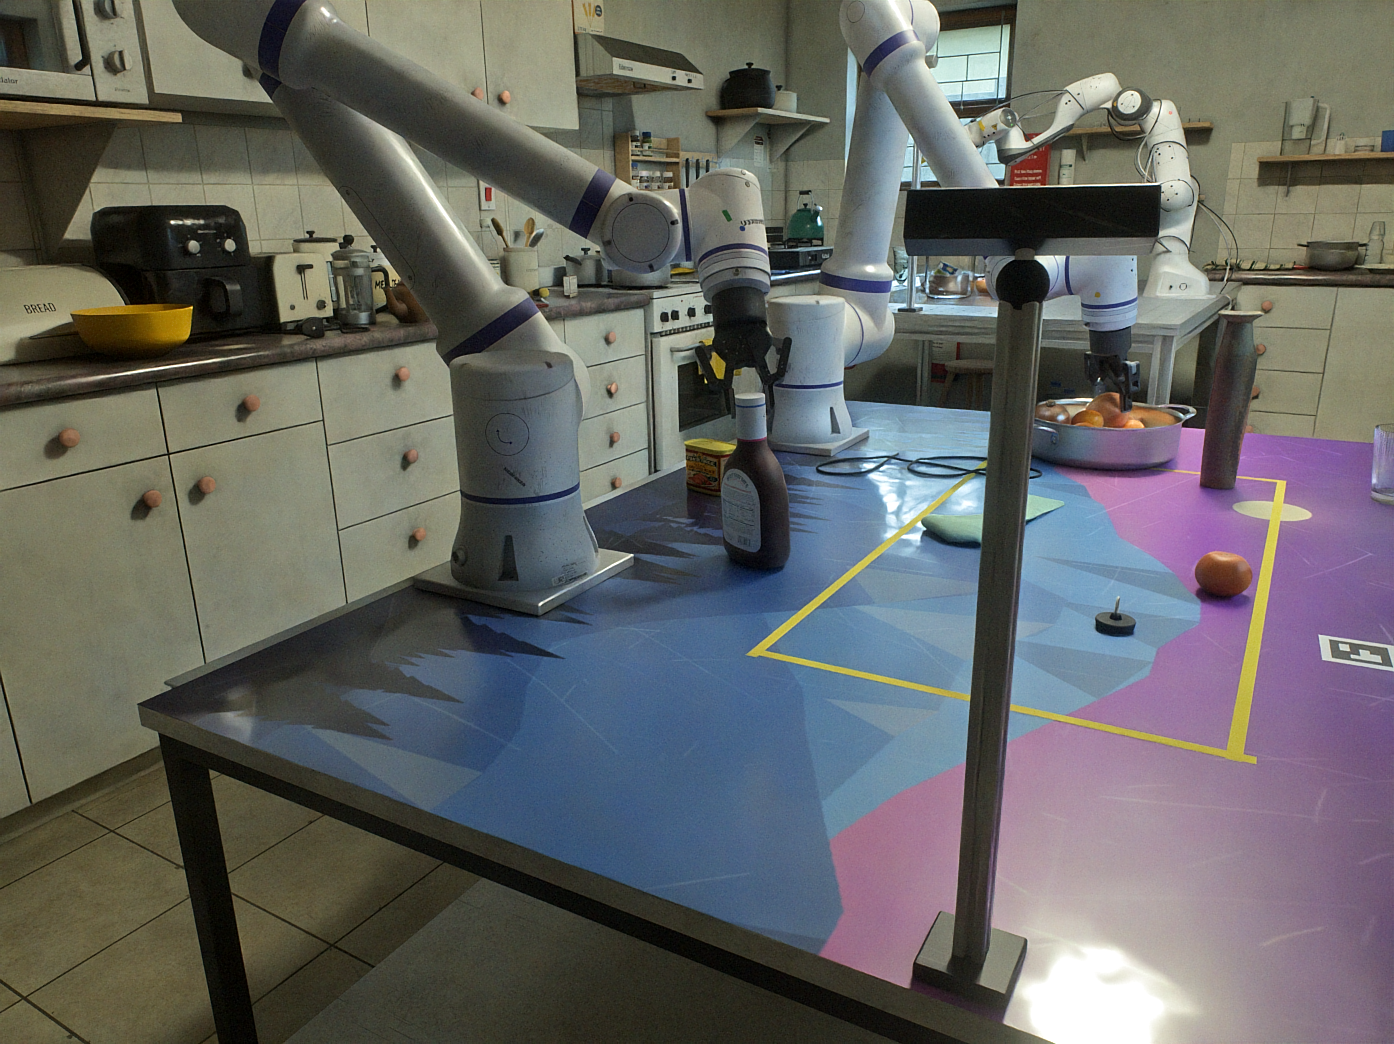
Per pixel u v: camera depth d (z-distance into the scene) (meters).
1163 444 1.854
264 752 0.945
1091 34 4.601
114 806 2.123
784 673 1.084
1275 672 1.066
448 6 2.930
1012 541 0.564
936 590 1.309
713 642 1.164
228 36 1.186
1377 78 4.113
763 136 5.267
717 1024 1.234
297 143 2.933
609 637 1.183
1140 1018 0.618
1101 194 0.504
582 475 3.382
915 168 2.956
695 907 0.723
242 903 1.816
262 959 1.678
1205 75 4.415
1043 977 0.652
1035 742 0.936
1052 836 0.797
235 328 2.430
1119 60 4.570
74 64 2.024
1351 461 1.911
